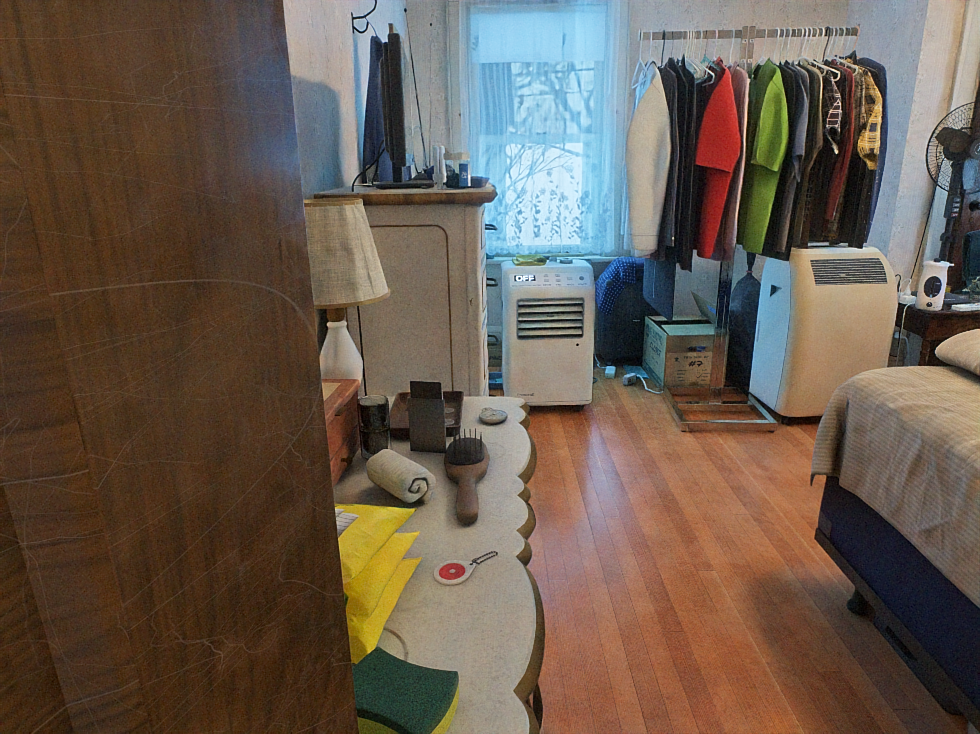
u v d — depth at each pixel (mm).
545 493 2455
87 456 162
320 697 273
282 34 213
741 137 2567
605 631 1735
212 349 198
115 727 182
